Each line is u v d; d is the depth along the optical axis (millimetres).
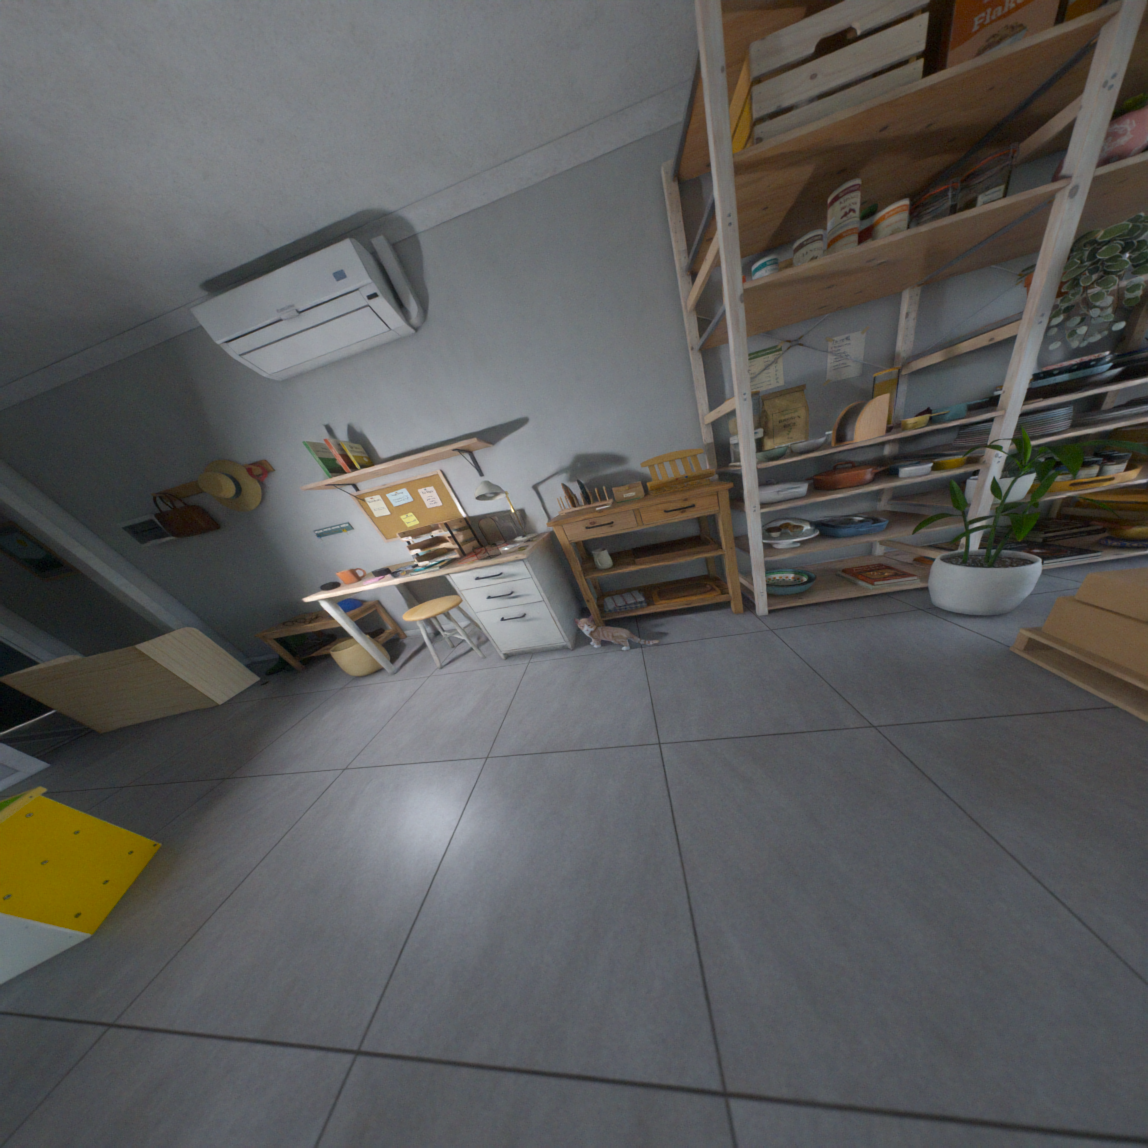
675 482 1409
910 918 517
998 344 1307
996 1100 370
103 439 1745
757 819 703
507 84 892
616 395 1486
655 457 1478
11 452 1817
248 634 2510
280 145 908
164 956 709
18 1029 642
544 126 1015
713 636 1449
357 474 1565
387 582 1432
